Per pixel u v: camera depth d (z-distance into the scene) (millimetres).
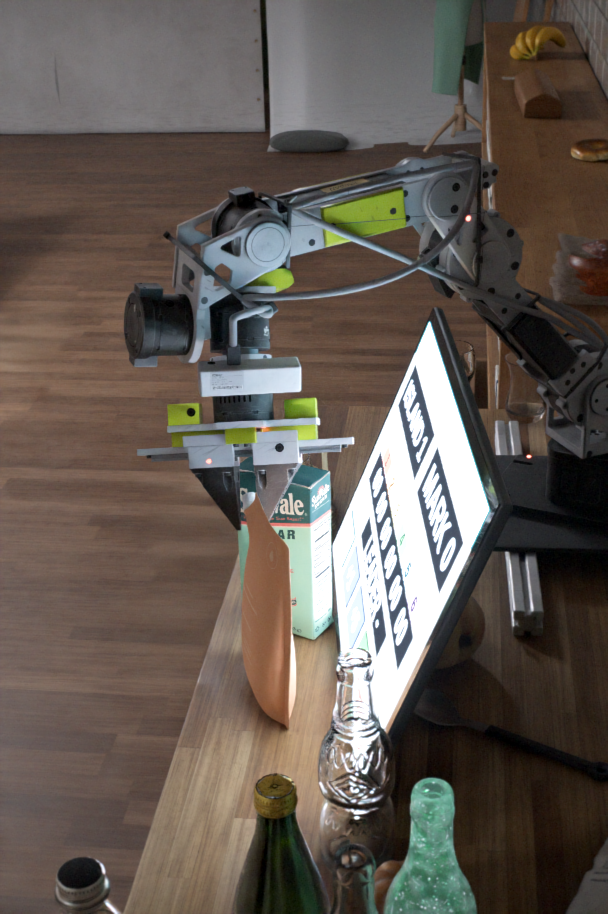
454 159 1275
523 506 1462
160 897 1005
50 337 4762
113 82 7812
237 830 1071
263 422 1200
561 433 1454
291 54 7462
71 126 7955
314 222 1175
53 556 3322
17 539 3407
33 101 7906
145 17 7609
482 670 1262
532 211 2358
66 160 7335
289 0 7378
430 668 1009
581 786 1106
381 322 4796
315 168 6971
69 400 4229
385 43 7463
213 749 1166
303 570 1285
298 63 7464
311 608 1300
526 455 1579
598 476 1429
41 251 5747
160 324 1173
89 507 3556
